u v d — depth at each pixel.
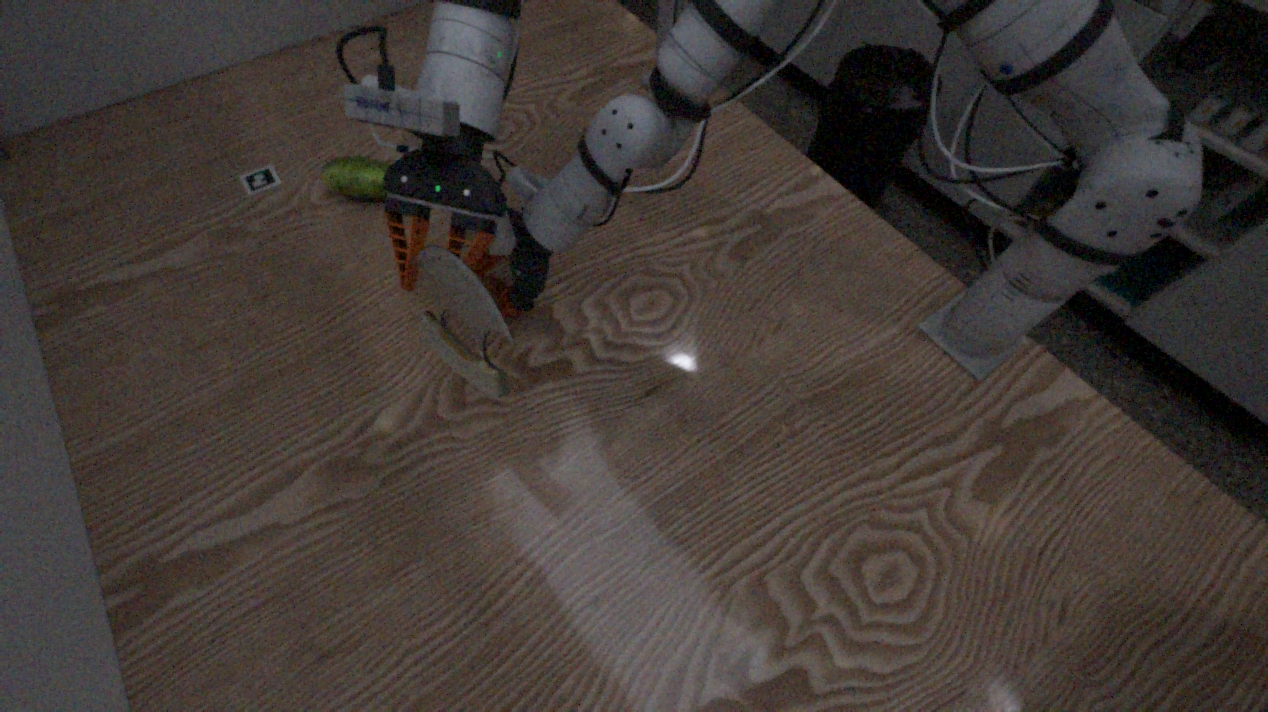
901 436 0.728
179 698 0.572
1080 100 0.521
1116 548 0.664
